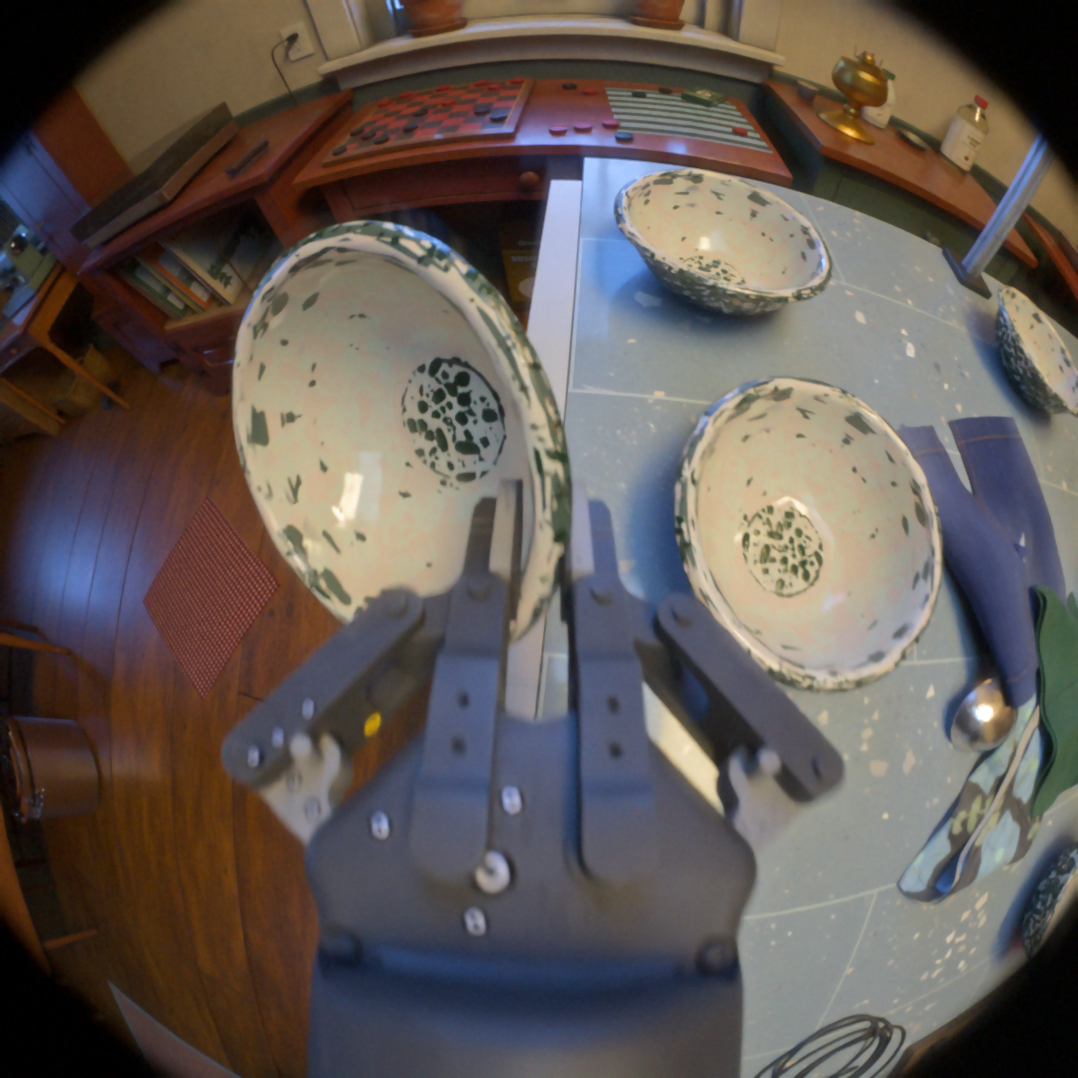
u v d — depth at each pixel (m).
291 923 0.869
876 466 0.212
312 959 0.830
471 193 0.694
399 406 0.200
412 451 0.208
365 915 0.055
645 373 0.281
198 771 1.011
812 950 0.168
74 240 0.668
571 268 0.317
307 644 1.094
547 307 0.306
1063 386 0.218
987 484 0.236
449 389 0.183
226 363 1.168
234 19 0.336
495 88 0.616
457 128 0.564
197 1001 0.718
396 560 0.206
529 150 0.557
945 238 0.482
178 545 1.213
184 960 0.788
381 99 0.672
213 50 0.406
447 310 0.156
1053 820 0.142
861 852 0.186
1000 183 0.426
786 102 0.478
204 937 0.833
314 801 0.075
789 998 0.156
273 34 0.432
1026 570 0.209
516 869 0.063
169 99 0.497
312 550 0.196
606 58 0.587
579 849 0.063
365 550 0.206
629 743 0.075
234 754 0.072
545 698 0.234
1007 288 0.224
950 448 0.250
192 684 1.084
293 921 0.872
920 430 0.247
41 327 0.814
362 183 0.651
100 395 1.515
